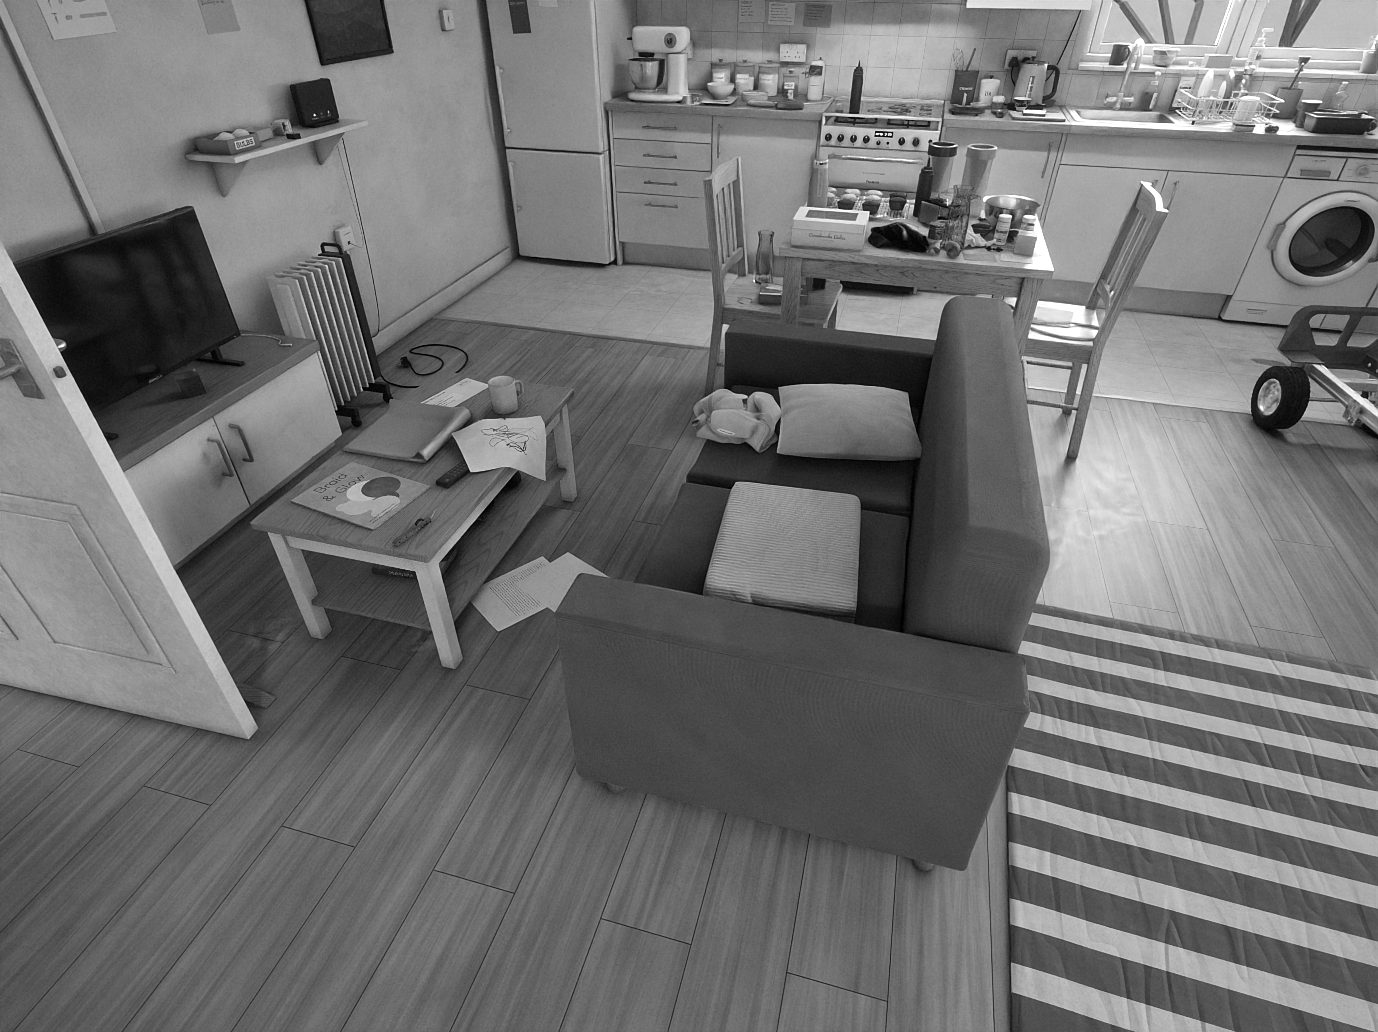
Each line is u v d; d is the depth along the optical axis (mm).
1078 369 3119
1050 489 2779
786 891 1585
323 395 2837
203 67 2585
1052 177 3862
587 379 3487
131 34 2338
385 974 1454
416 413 2326
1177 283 3987
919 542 1608
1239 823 1706
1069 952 1481
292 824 1704
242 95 2749
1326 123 3481
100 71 2269
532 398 2443
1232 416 3223
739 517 1754
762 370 2486
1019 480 1385
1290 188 3634
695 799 1619
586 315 4103
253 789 1775
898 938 1510
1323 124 3486
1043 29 3971
